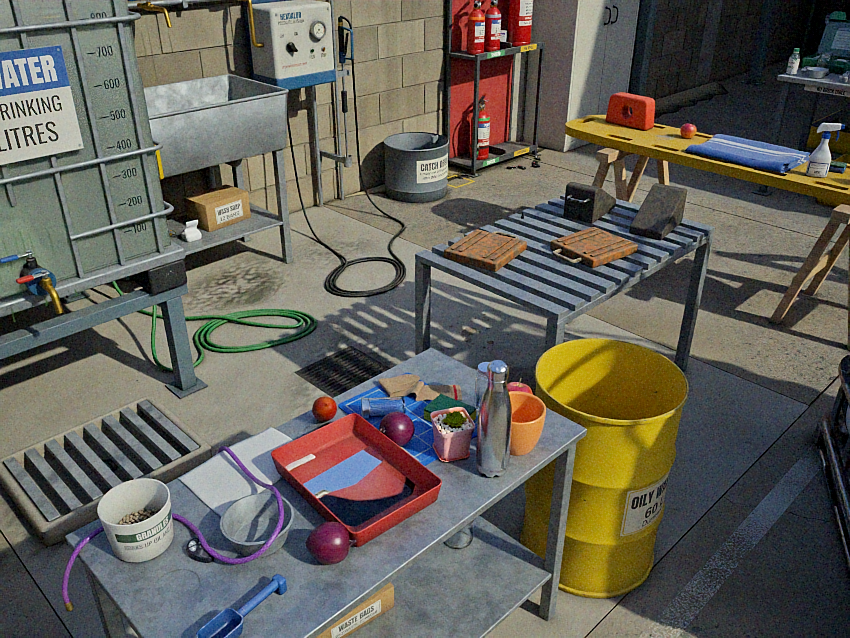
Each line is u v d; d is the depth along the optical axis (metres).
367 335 3.302
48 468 2.425
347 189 4.833
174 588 1.314
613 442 1.808
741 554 2.200
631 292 3.663
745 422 2.754
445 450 1.587
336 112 4.515
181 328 2.809
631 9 5.648
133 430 2.692
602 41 5.531
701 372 3.044
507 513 2.346
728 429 2.718
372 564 1.361
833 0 8.448
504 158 5.371
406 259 3.997
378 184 5.009
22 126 2.153
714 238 4.245
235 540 1.341
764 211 4.611
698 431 2.707
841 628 1.977
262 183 4.359
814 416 2.786
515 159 5.530
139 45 3.594
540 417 1.580
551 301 2.292
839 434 2.493
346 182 4.806
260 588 1.314
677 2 6.825
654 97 7.126
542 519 2.033
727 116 6.622
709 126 6.331
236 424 2.743
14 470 2.416
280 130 3.597
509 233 2.707
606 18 5.466
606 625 1.985
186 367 2.887
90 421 2.643
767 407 2.835
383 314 3.468
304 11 3.814
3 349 2.372
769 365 3.090
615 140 3.671
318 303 3.563
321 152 4.555
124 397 2.891
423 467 1.520
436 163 4.657
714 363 3.103
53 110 2.196
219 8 3.808
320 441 1.631
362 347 3.213
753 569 2.150
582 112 5.669
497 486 1.542
